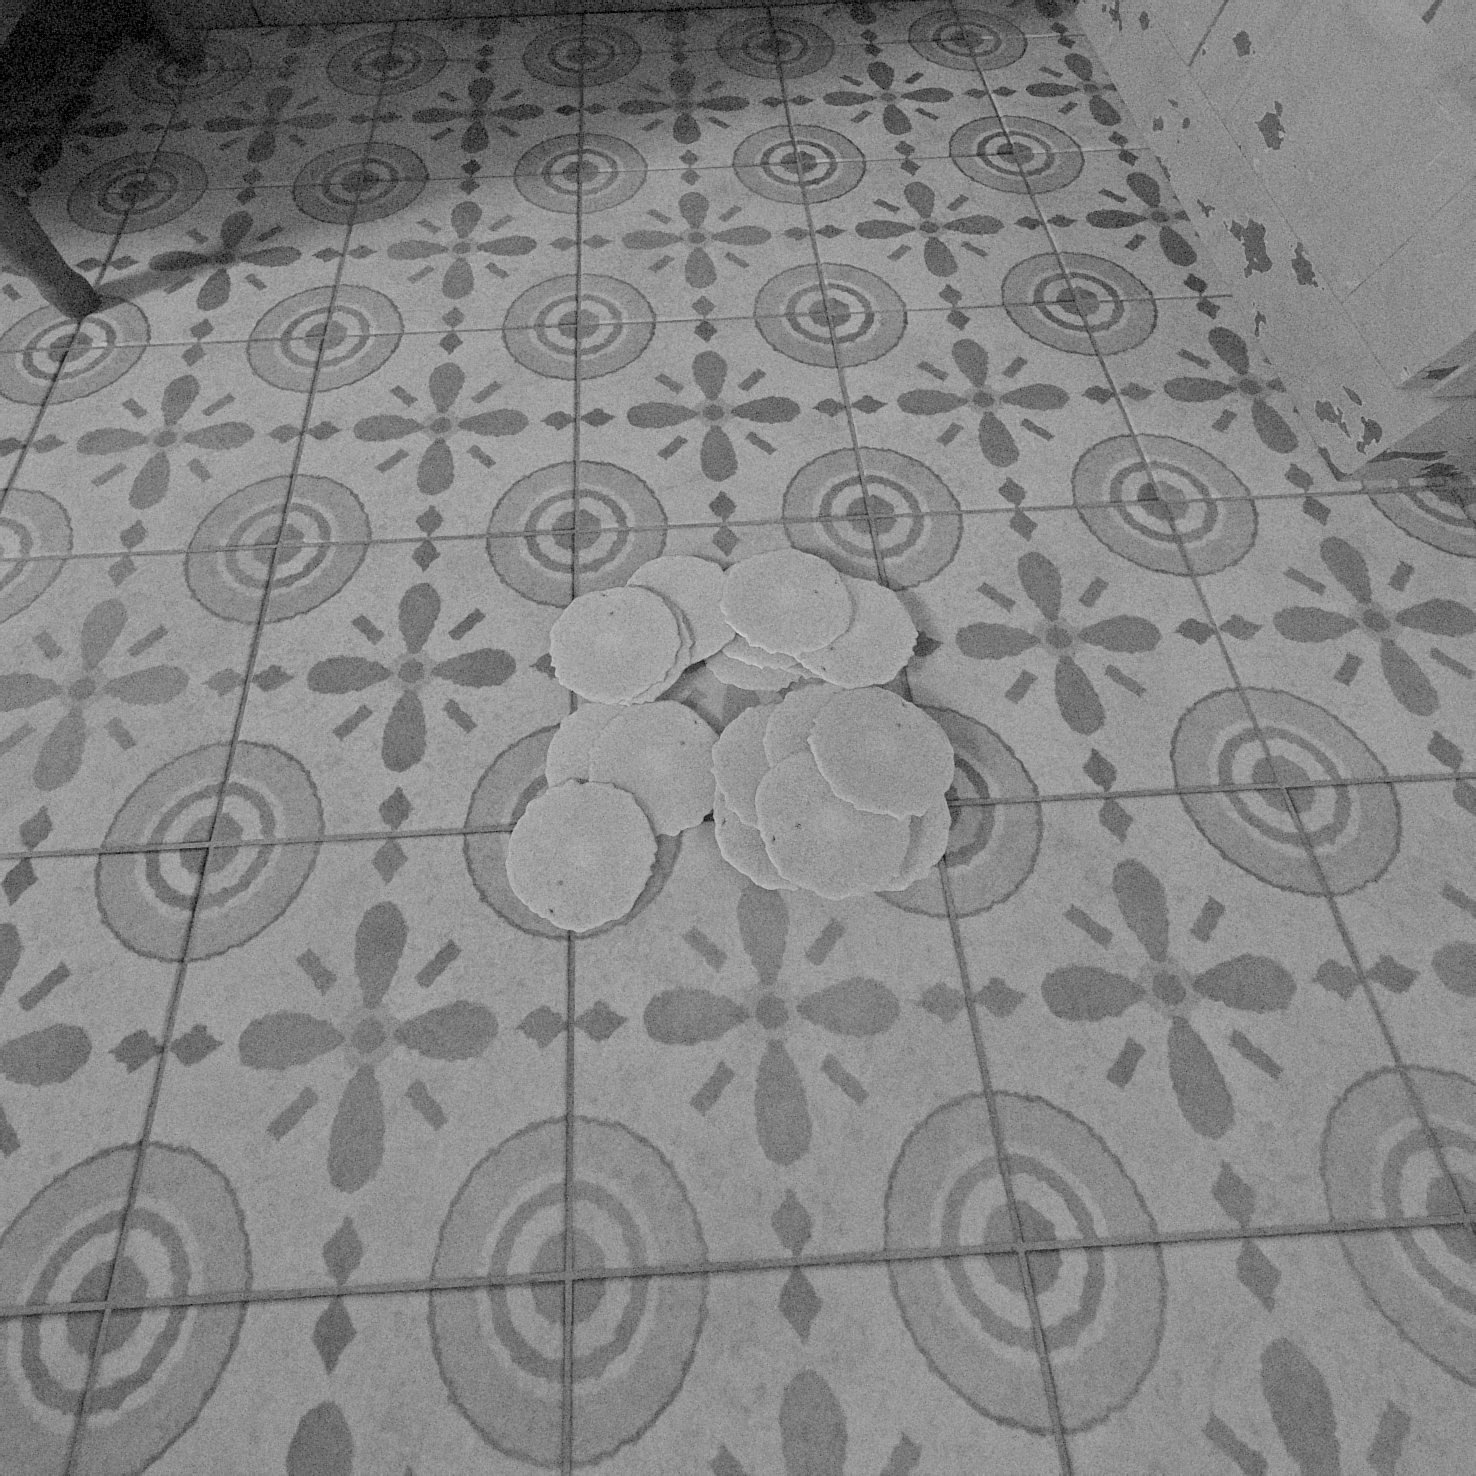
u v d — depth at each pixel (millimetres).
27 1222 265
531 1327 251
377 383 445
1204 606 373
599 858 315
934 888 313
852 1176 269
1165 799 328
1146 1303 252
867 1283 255
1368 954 300
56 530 399
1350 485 404
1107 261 486
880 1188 267
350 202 523
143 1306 255
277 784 336
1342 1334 248
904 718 331
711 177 531
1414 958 299
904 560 385
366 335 465
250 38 621
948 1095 279
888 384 440
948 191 521
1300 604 371
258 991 298
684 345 457
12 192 412
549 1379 245
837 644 351
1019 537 391
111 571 387
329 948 305
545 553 390
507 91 582
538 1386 244
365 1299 255
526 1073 284
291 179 535
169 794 334
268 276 489
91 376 450
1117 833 322
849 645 351
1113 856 318
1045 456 415
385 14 624
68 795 334
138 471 417
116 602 379
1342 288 344
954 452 417
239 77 595
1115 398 434
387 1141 275
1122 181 524
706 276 484
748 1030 290
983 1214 263
